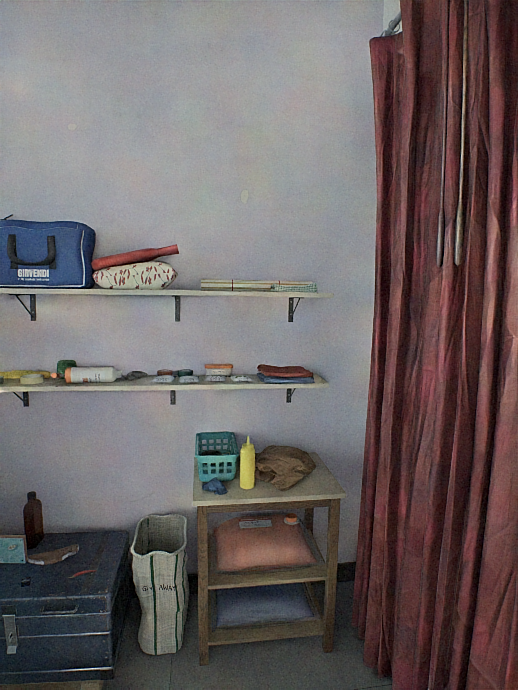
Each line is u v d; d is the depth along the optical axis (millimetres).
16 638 1346
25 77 1638
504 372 901
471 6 1009
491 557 931
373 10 1803
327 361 1946
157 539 1798
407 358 1388
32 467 1808
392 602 1474
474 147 1011
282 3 1747
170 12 1689
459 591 1098
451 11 1021
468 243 980
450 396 1131
